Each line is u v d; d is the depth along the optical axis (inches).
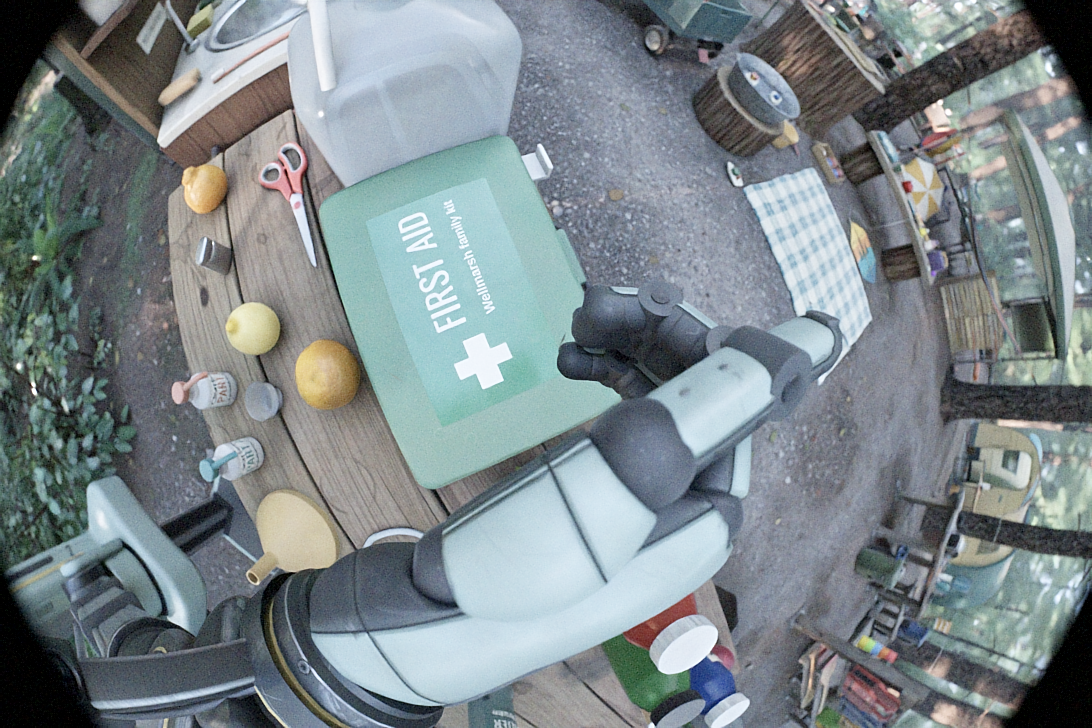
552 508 1.99
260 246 12.35
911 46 98.01
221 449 9.54
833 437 61.60
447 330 10.80
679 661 7.54
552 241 11.70
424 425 10.52
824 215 64.39
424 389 10.58
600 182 50.51
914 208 56.14
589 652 14.99
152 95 6.16
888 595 59.95
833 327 2.45
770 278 57.89
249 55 9.27
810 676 46.00
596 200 50.24
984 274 57.51
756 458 55.34
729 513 2.40
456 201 11.01
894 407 71.60
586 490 2.01
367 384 13.47
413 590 2.00
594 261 49.71
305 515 11.67
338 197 10.08
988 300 63.87
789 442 57.48
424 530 13.65
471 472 10.82
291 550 10.24
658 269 52.06
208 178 9.64
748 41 61.73
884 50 103.25
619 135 51.95
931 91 40.96
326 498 12.70
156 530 9.98
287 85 13.16
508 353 11.20
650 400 2.39
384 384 10.29
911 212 54.60
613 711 15.28
